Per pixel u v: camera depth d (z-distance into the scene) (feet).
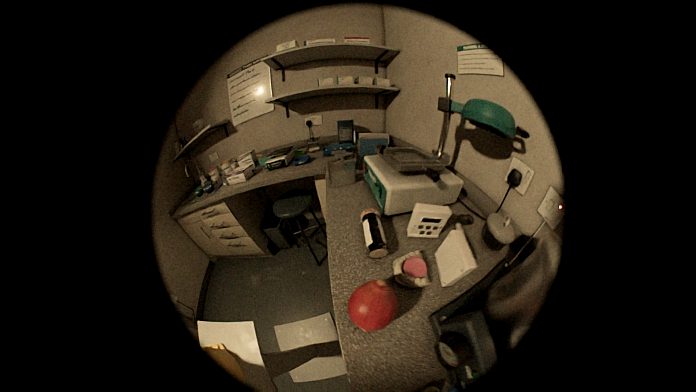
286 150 2.146
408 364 0.309
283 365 0.705
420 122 1.919
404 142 2.605
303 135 3.138
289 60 1.363
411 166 0.916
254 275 3.224
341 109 2.883
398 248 0.874
